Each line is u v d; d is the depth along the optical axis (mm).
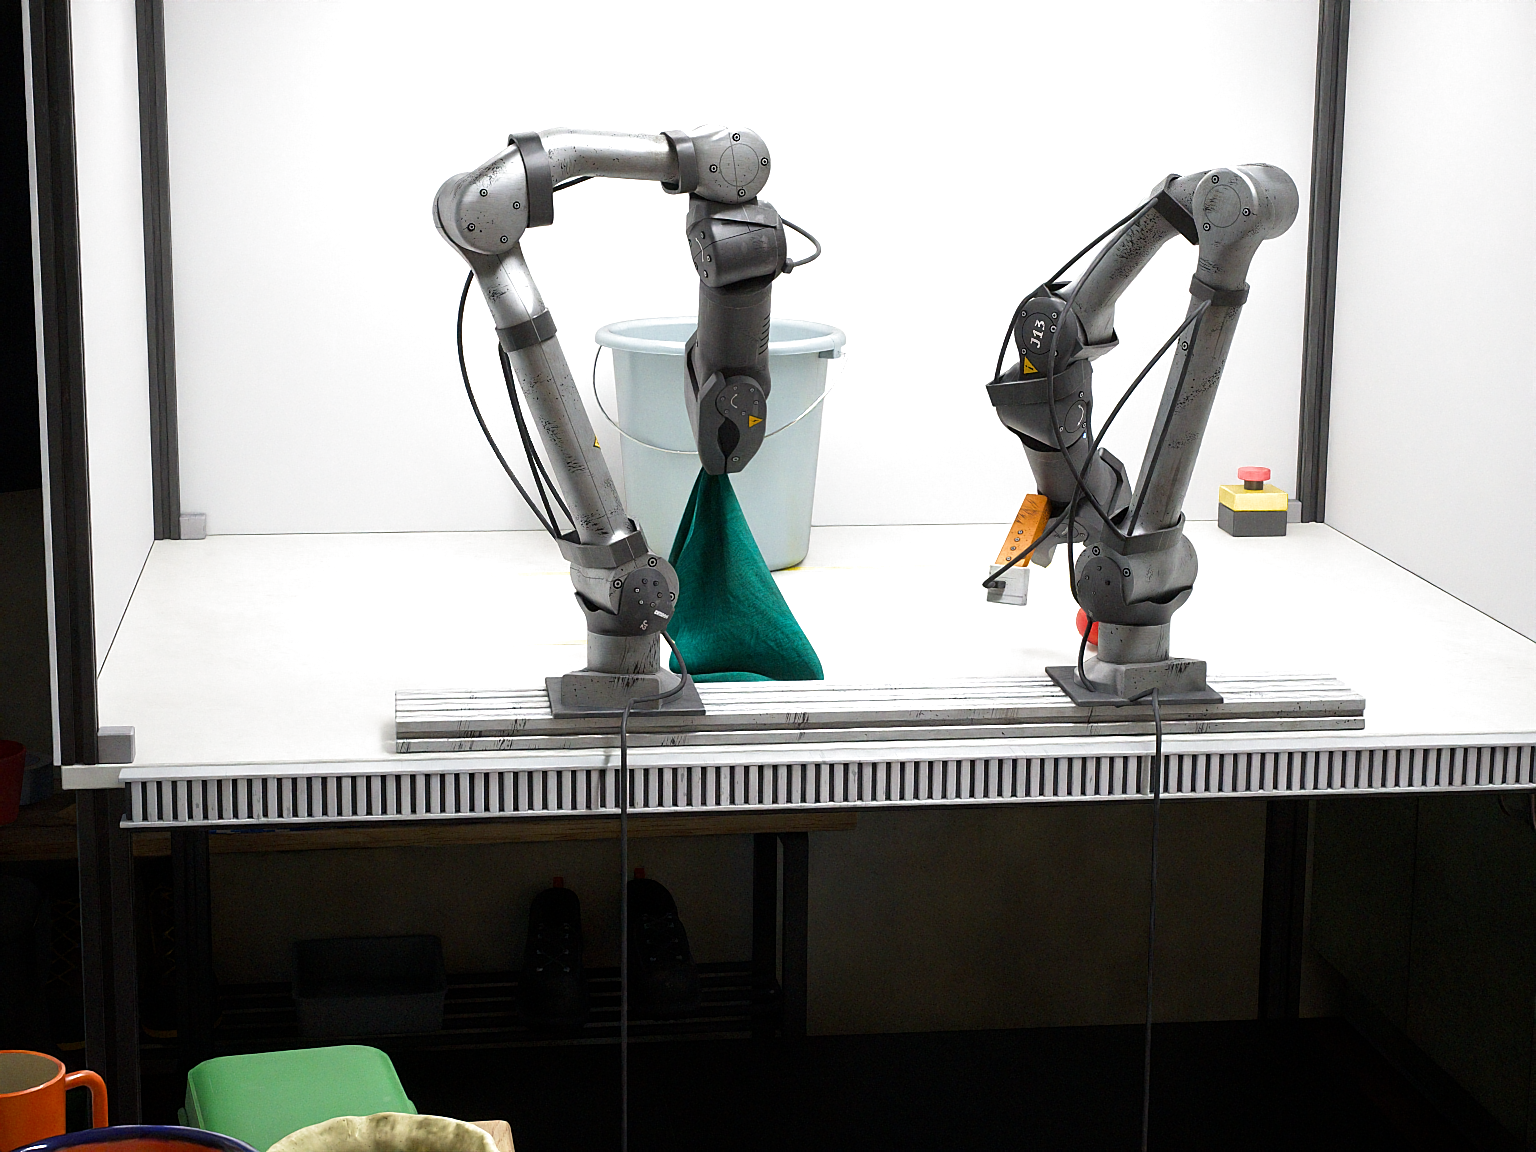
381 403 3473
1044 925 4305
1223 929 4352
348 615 3041
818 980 4265
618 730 2520
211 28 3361
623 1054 2492
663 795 2489
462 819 2510
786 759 2498
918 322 3540
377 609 3071
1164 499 2556
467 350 3474
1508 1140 3813
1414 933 3948
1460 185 3154
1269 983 3720
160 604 3086
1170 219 2515
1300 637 2981
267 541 3442
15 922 3476
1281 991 3734
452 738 2498
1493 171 3060
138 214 3305
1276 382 3615
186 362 3433
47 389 2380
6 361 3773
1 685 3987
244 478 3470
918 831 4243
